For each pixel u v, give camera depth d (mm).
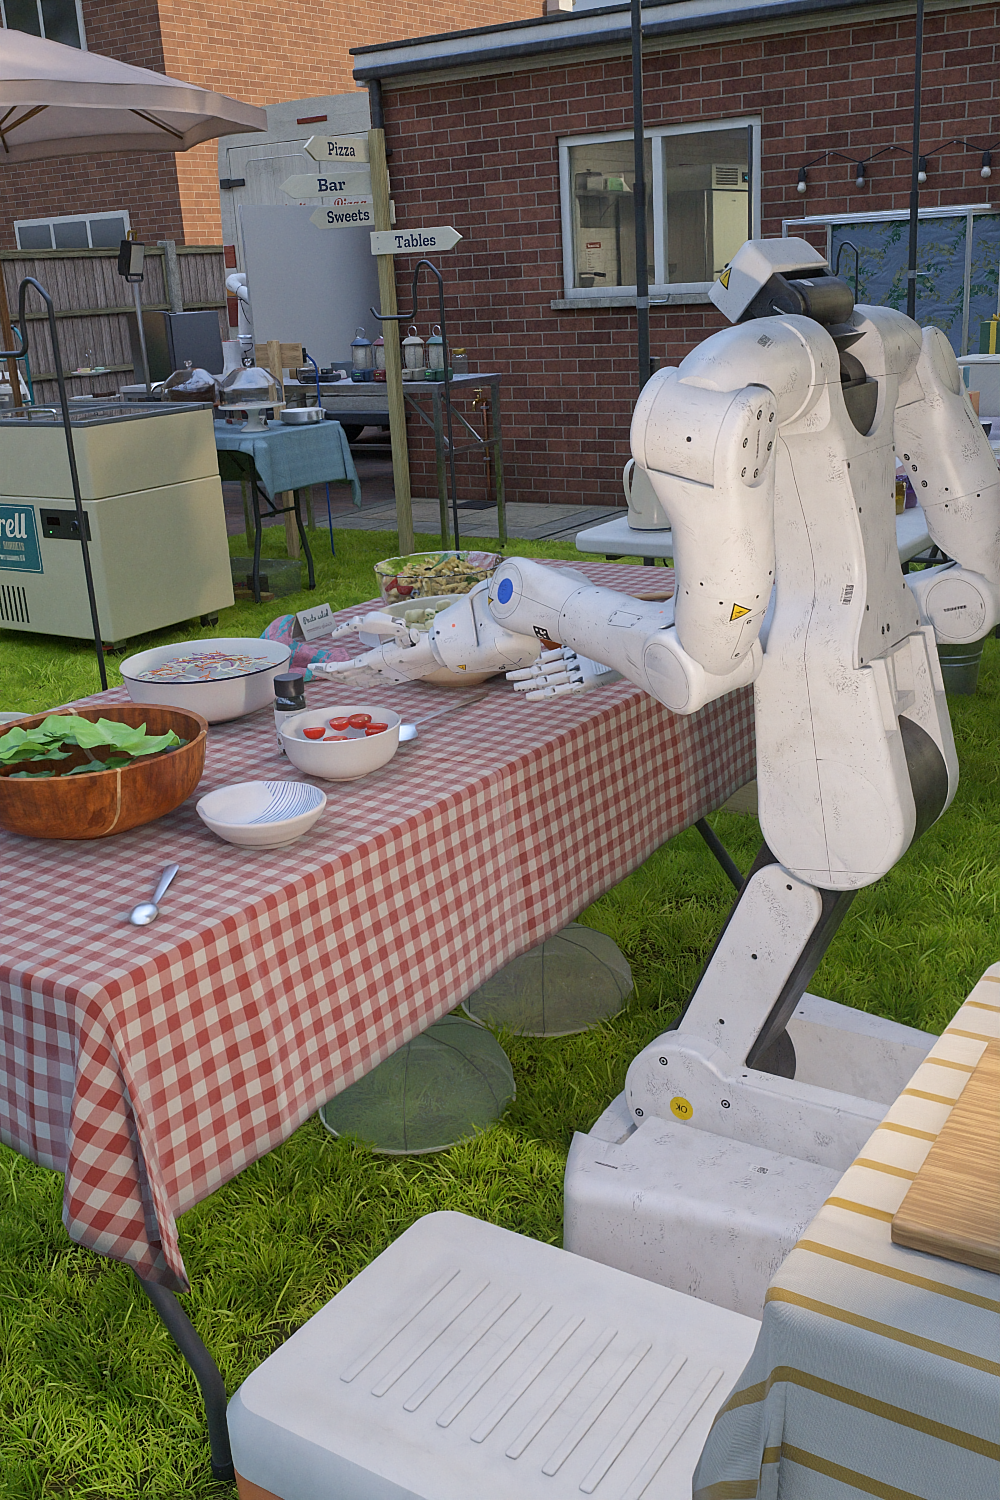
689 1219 1540
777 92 7229
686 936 2980
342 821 1657
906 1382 815
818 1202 1534
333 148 5810
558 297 8211
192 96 6000
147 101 5818
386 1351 1363
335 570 6858
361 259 9037
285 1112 1480
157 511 5515
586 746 1973
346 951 1567
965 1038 1131
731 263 1423
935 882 3164
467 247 8440
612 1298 1410
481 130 8177
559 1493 1195
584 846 1979
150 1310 1999
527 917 1873
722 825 3519
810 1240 910
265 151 10747
